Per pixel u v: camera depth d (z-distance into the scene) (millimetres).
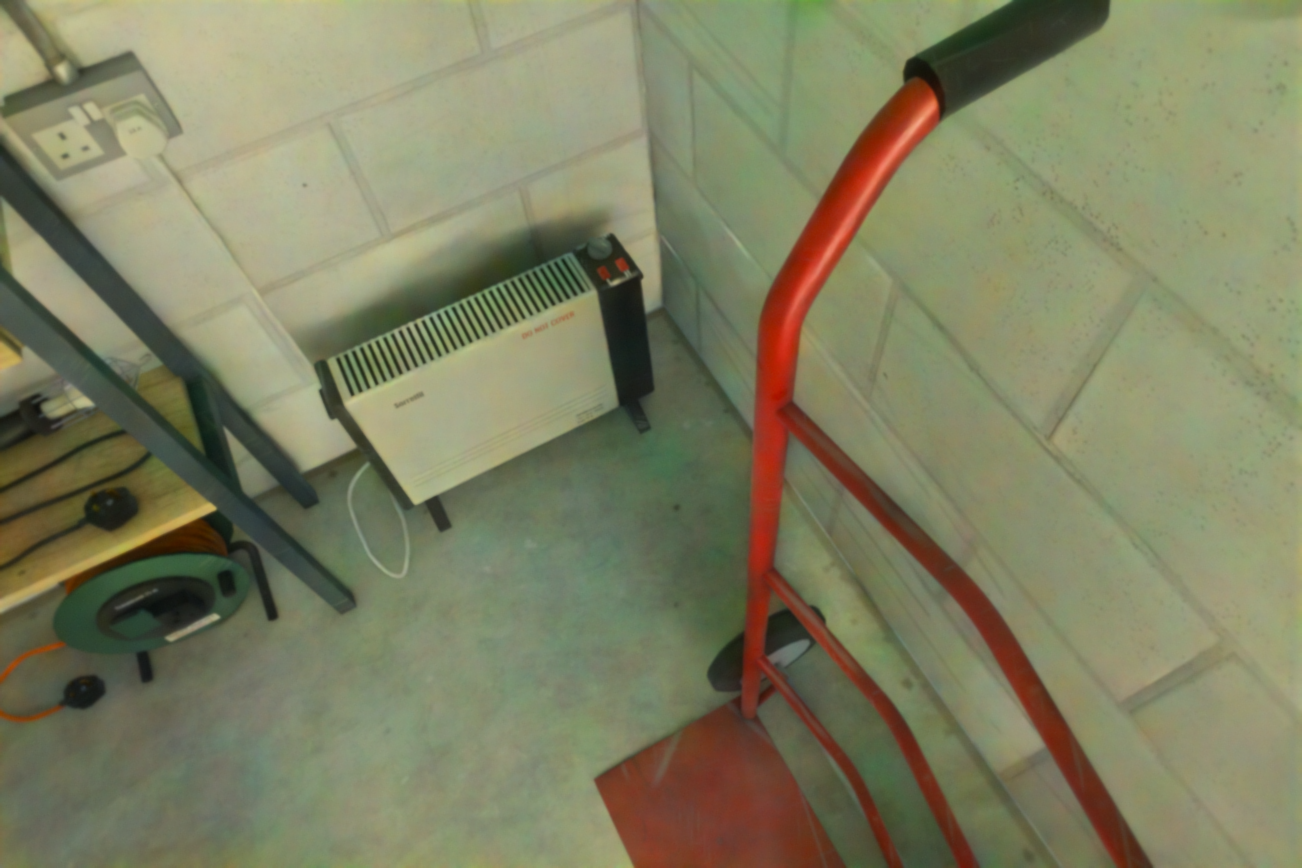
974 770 1279
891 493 1161
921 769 693
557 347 1376
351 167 1189
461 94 1181
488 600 1474
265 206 1168
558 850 1265
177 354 1187
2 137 951
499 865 1260
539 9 1140
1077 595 861
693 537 1506
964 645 1166
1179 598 723
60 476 1142
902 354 964
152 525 1093
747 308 1346
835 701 1345
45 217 960
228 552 1545
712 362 1646
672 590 1458
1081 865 1141
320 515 1583
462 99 1187
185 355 1199
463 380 1326
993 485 913
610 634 1427
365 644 1449
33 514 1115
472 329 1294
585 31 1199
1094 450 737
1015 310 750
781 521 1509
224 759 1368
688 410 1642
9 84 915
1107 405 697
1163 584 733
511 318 1296
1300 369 526
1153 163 555
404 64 1109
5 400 1208
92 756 1386
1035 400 782
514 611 1460
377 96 1128
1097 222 620
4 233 899
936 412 953
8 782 1375
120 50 941
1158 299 605
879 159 401
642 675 1388
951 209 768
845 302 1034
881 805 1264
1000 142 674
